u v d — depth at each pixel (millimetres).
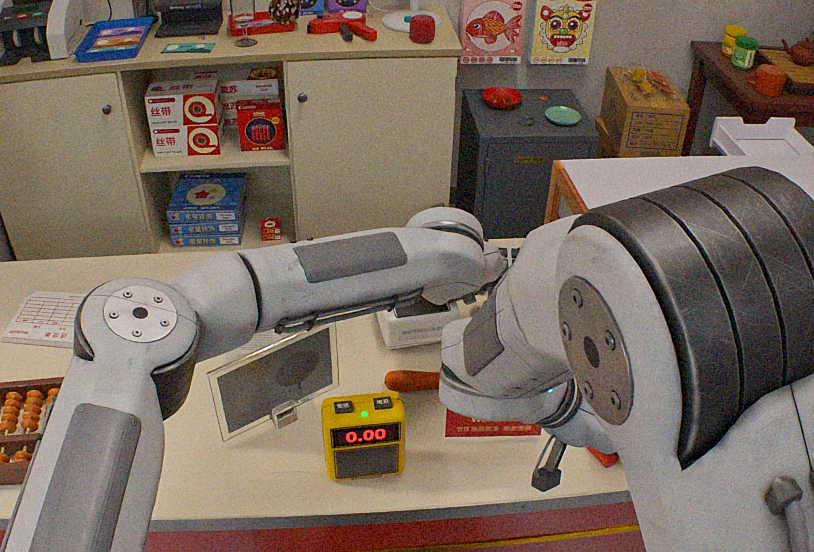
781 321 241
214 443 955
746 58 2401
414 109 2317
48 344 1079
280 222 2771
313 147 2371
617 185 1760
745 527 243
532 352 413
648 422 256
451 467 933
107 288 596
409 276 772
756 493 241
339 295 726
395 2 2493
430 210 824
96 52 2113
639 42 2645
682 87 2773
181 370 589
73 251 2532
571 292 285
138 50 2166
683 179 1792
